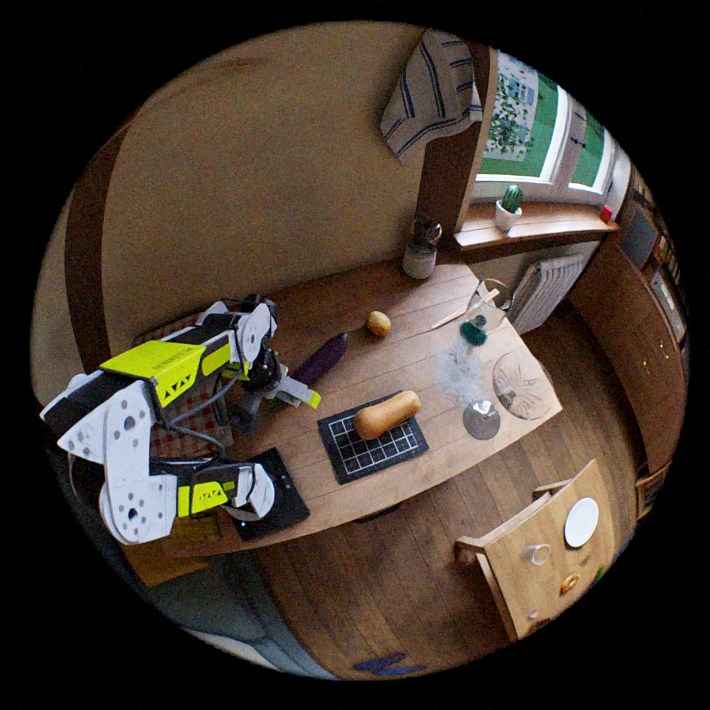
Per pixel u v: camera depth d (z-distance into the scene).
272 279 0.684
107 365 0.164
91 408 0.113
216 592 0.606
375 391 0.590
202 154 0.360
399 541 1.099
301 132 0.405
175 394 0.187
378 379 0.603
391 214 0.649
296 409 0.567
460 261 0.790
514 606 0.564
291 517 0.448
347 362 0.622
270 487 0.413
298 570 1.015
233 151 0.384
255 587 0.790
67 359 0.510
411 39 0.247
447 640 0.773
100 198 0.292
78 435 0.089
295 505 0.459
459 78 0.322
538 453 1.286
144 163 0.306
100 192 0.281
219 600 0.589
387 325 0.627
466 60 0.271
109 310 0.507
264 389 0.433
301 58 0.263
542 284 0.998
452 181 0.610
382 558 1.058
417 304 0.704
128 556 0.509
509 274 1.098
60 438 0.074
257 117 0.346
